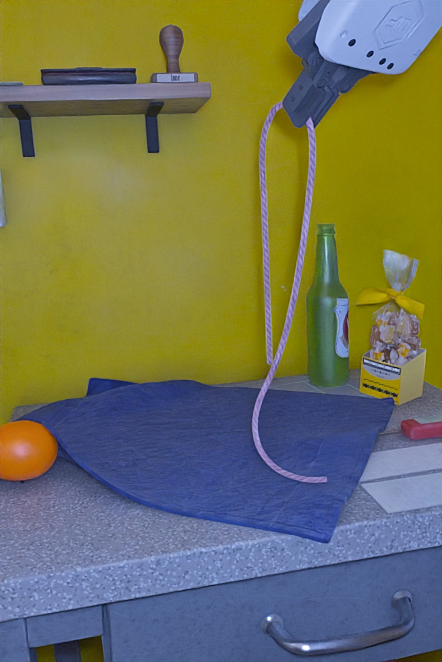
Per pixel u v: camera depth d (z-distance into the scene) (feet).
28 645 1.652
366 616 1.850
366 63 1.493
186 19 2.715
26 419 2.096
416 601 1.877
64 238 2.786
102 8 2.638
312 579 1.786
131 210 2.823
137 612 1.691
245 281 2.997
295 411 2.534
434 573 1.871
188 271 2.930
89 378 2.931
